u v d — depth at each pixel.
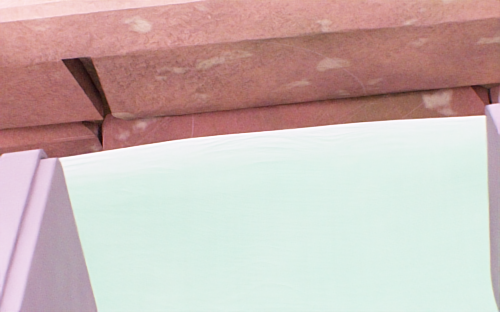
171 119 0.827
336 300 0.519
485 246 0.521
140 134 0.831
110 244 0.533
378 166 0.530
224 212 0.531
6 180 0.143
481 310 0.512
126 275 0.530
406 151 0.536
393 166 0.529
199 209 0.532
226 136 0.566
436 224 0.524
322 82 0.768
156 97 0.774
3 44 0.644
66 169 0.554
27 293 0.127
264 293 0.523
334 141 0.547
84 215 0.535
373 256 0.523
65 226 0.150
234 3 0.620
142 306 0.526
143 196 0.534
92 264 0.532
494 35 0.712
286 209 0.530
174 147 0.559
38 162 0.148
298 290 0.522
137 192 0.534
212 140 0.561
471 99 0.816
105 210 0.535
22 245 0.133
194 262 0.529
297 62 0.735
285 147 0.546
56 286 0.141
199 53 0.714
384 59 0.738
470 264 0.519
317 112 0.822
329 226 0.528
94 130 0.839
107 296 0.528
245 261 0.527
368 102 0.818
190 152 0.551
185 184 0.533
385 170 0.529
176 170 0.538
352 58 0.734
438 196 0.526
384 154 0.536
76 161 0.562
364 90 0.787
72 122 0.833
